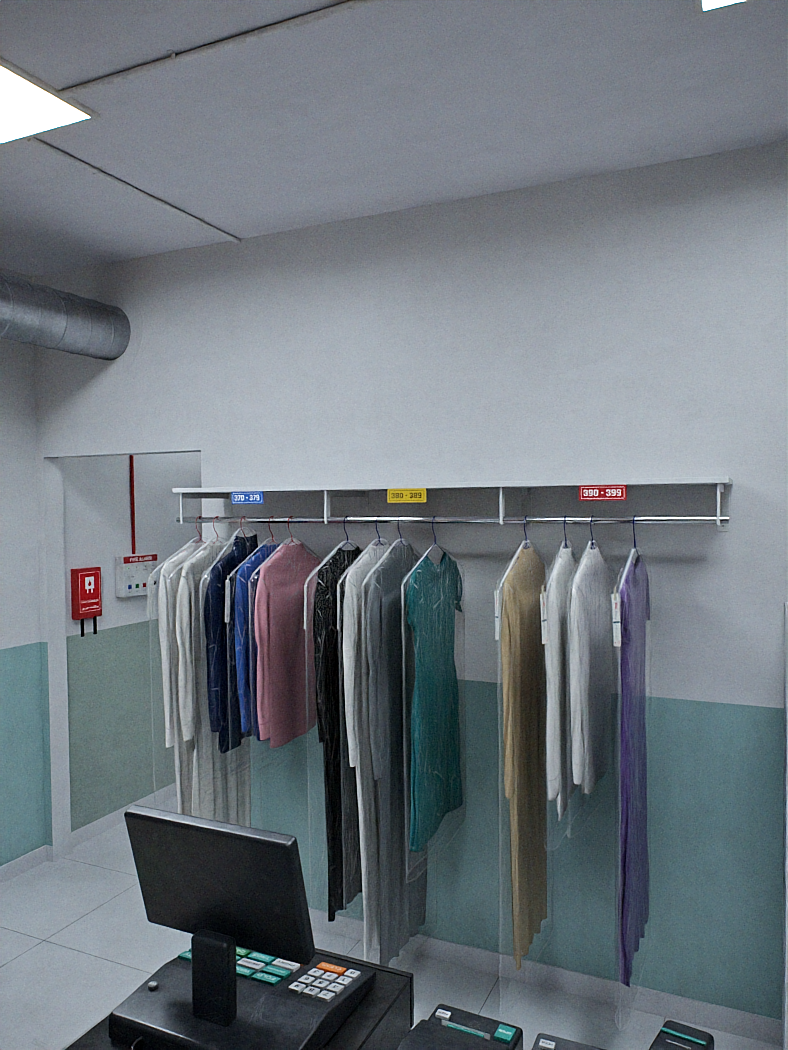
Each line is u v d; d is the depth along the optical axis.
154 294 3.725
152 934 3.430
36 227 3.343
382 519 2.906
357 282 3.276
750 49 2.072
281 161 2.722
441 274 3.119
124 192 2.978
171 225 3.335
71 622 4.298
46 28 1.951
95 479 4.448
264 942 1.199
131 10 1.883
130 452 3.819
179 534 5.090
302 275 3.385
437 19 1.930
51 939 3.398
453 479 3.127
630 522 2.539
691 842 2.797
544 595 2.378
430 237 3.134
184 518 3.292
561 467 2.946
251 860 1.161
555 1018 2.847
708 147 2.646
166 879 1.252
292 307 3.411
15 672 3.977
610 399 2.863
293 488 3.042
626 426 2.843
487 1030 1.222
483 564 3.087
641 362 2.814
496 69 2.156
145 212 3.184
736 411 2.689
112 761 4.574
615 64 2.137
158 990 1.284
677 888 2.822
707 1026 2.787
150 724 4.857
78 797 4.348
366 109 2.368
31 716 4.066
